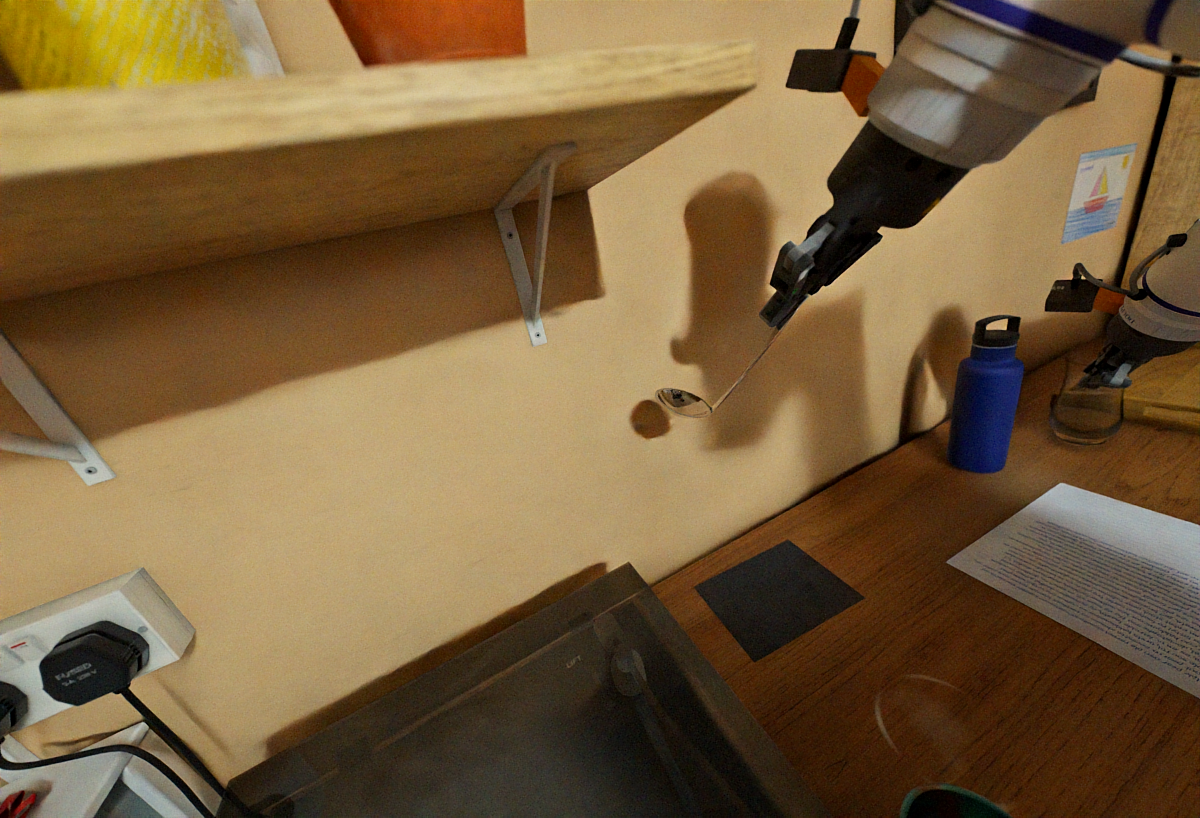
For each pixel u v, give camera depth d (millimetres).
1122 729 340
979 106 211
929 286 697
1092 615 423
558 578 539
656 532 589
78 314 296
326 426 380
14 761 342
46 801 316
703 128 454
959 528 562
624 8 389
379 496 417
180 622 367
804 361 620
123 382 315
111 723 373
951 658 417
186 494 351
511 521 487
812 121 510
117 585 330
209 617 383
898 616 469
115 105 122
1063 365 896
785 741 384
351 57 319
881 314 665
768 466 651
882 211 270
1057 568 477
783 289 343
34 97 116
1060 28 182
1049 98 204
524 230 406
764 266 540
